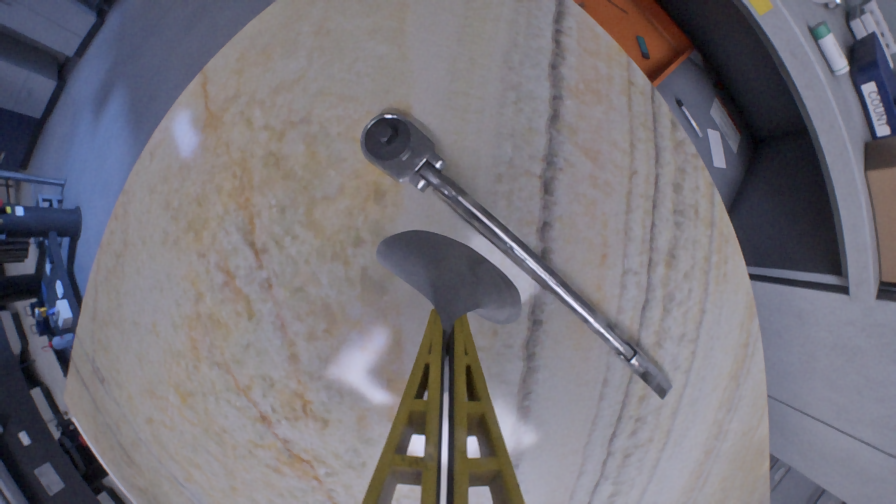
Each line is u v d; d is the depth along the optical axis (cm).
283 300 22.9
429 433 6.0
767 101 35.0
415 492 23.3
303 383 23.0
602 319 22.0
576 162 23.4
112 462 21.6
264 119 22.6
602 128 23.4
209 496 22.6
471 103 23.1
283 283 22.8
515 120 23.2
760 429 25.2
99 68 87.8
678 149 23.7
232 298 22.7
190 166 22.4
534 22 23.2
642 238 23.6
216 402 22.7
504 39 23.1
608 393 23.7
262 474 22.9
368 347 23.1
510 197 23.3
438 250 12.7
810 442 19.2
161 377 22.4
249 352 22.8
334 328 23.0
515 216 23.3
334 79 22.8
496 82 23.1
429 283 10.6
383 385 23.1
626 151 23.5
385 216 23.0
